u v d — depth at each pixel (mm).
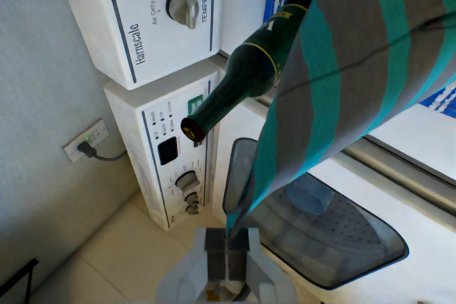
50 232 965
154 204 970
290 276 1157
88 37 476
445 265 565
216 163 846
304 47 182
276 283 128
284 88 172
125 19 422
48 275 1102
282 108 166
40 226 911
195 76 605
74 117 770
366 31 178
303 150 165
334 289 925
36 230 908
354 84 172
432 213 510
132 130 638
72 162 858
